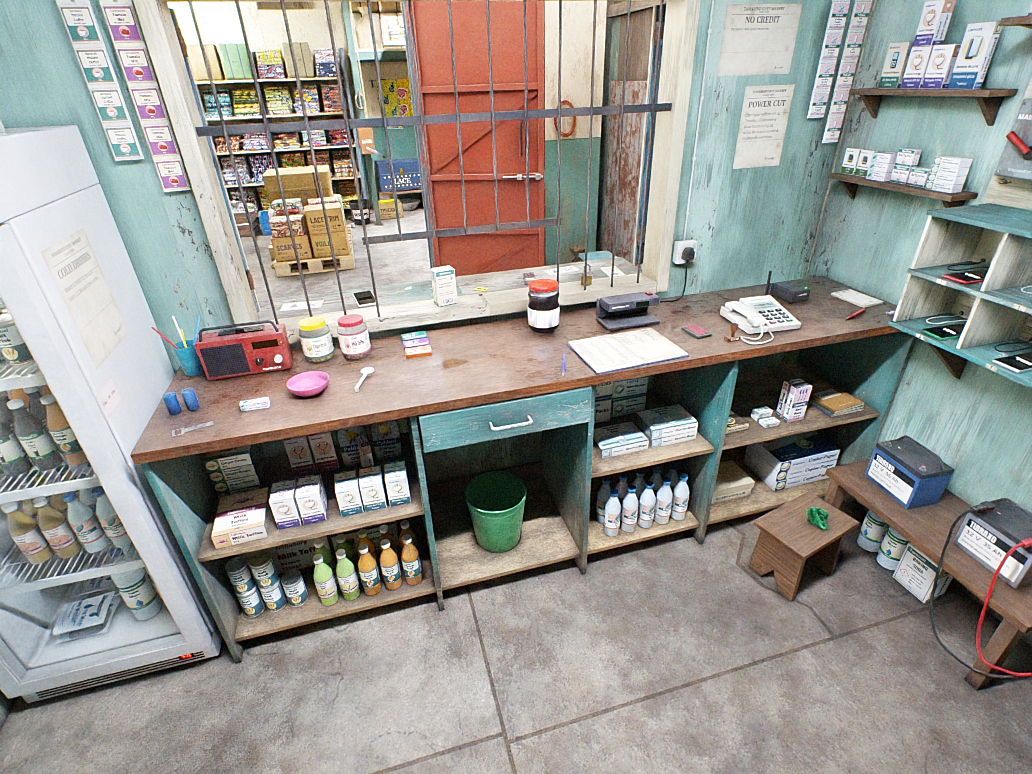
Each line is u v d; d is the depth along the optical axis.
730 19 1.817
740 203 2.166
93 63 1.410
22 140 1.205
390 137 7.948
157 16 1.361
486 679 1.745
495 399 1.574
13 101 1.426
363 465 1.867
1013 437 1.722
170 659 1.765
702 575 2.078
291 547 1.961
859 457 2.289
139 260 1.682
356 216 7.326
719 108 1.957
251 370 1.691
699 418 2.054
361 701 1.695
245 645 1.878
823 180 2.221
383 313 1.939
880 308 2.012
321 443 1.883
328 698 1.707
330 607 1.885
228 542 1.632
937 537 1.762
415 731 1.612
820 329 1.868
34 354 1.197
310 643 1.877
